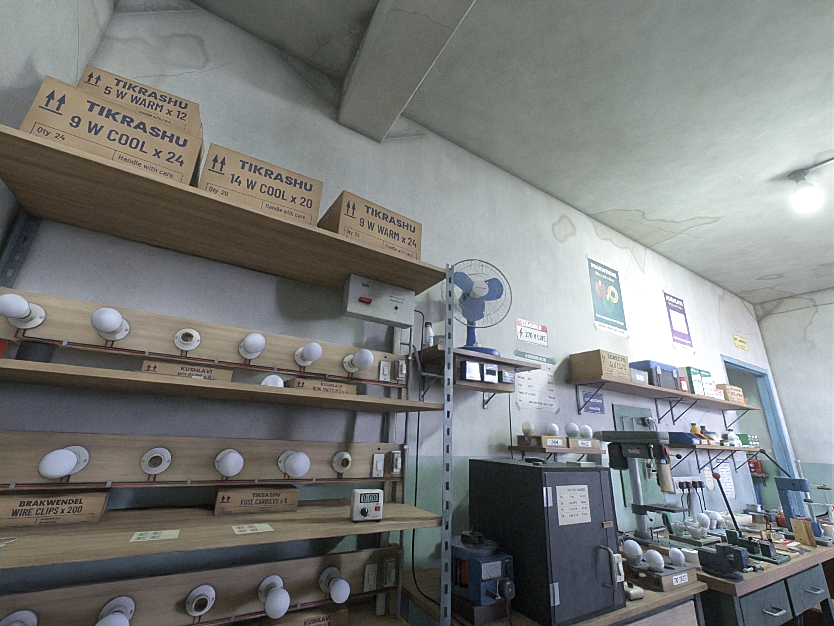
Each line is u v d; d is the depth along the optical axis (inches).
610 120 73.61
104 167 31.38
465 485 60.04
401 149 72.21
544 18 56.44
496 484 47.03
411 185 71.11
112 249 42.94
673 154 81.38
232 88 56.38
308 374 45.01
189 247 44.76
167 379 29.44
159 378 29.18
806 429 140.31
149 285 43.96
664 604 45.85
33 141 28.84
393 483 48.83
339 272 49.77
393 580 42.22
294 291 53.25
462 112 73.38
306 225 39.49
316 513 39.06
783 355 150.14
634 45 59.64
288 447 41.69
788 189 90.49
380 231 47.45
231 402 45.34
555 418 75.61
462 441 61.97
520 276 81.56
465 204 78.04
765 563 58.26
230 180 38.99
